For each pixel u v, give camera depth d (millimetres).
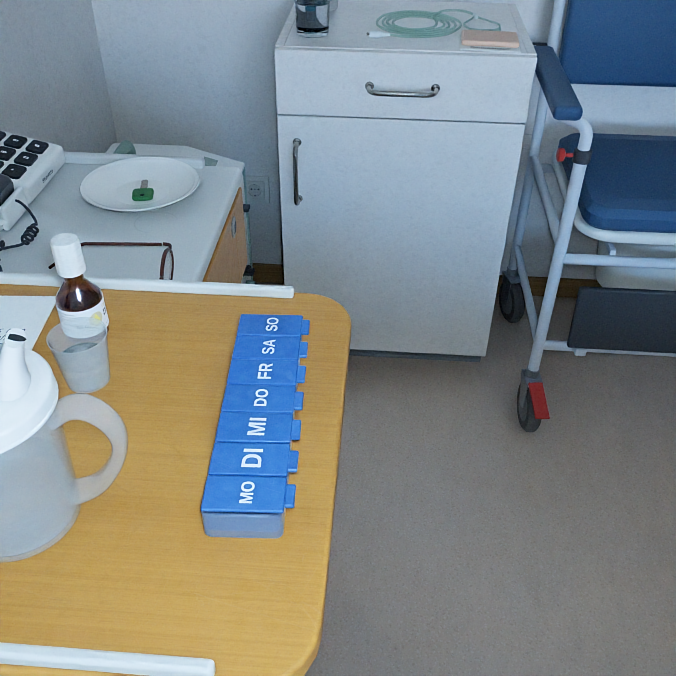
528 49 1419
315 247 1677
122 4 1762
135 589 402
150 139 1971
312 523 437
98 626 385
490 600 1387
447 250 1656
